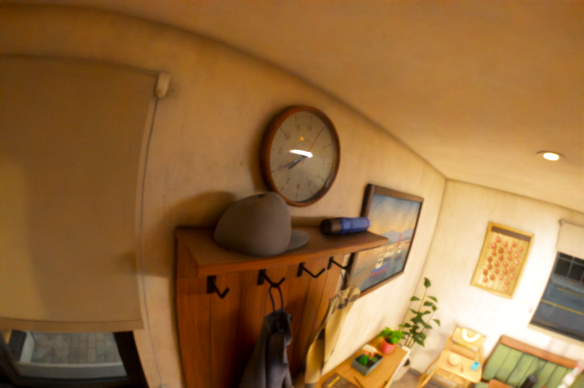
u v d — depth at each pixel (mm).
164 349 443
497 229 1487
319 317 848
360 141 796
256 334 630
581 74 109
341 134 717
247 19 304
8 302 129
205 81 401
